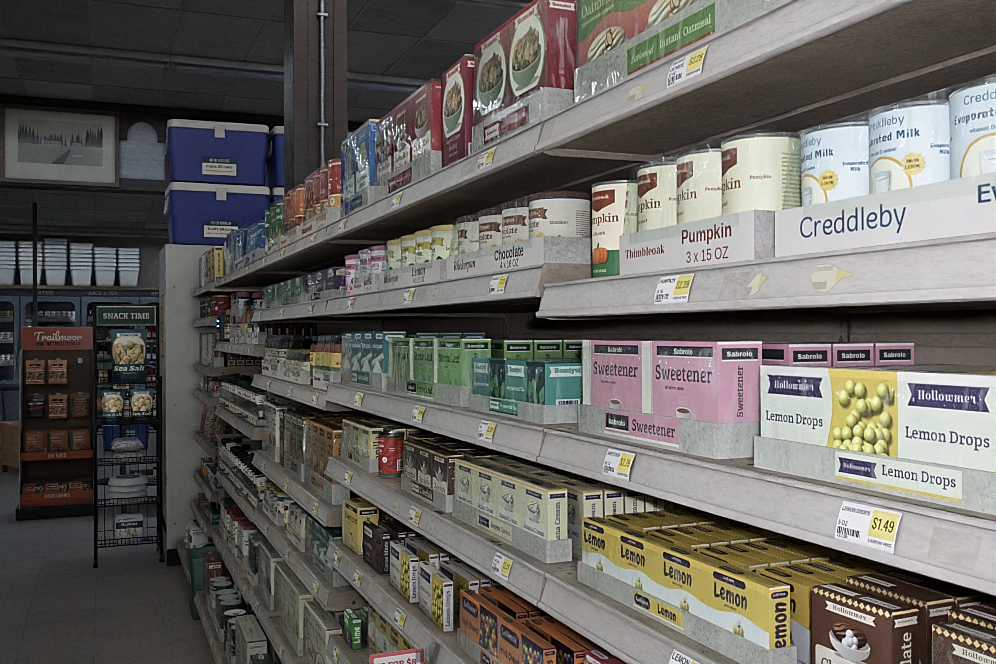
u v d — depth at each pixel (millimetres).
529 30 1269
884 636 698
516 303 1625
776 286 760
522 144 1221
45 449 7219
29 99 9274
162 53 7910
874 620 707
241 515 4063
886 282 652
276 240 3100
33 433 7118
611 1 1065
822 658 756
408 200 1667
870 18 688
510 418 1308
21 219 12040
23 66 8250
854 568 893
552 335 2225
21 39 7495
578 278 1192
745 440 889
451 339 1560
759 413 900
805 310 1123
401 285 1801
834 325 1362
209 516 4977
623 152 1208
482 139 1415
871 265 670
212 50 7839
